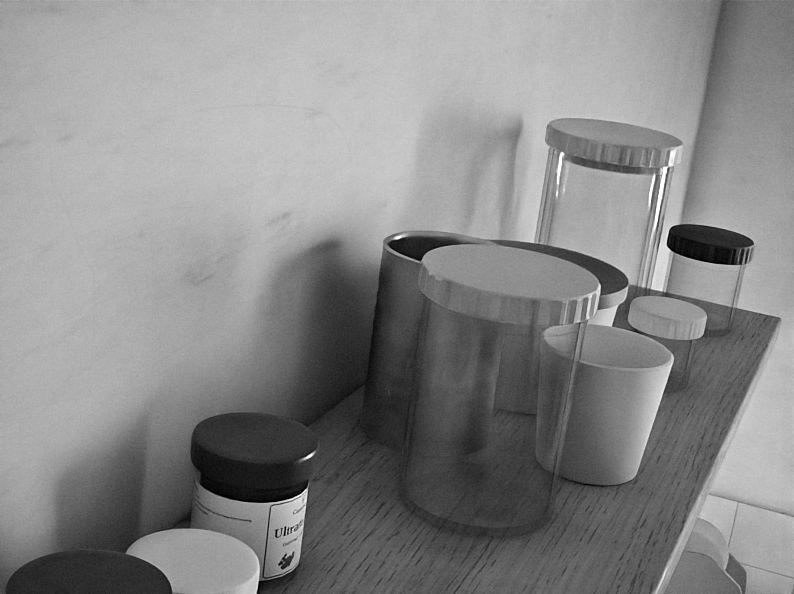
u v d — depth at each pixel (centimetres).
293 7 65.4
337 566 63.3
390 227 85.2
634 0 138.0
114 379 57.4
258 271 68.4
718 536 205.0
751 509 210.2
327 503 69.4
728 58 196.5
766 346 104.2
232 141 62.6
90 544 58.7
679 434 84.6
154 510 63.6
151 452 62.0
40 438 53.1
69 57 49.2
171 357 61.8
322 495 70.2
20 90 47.0
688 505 74.7
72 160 50.9
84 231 52.7
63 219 51.2
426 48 84.0
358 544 65.6
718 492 212.4
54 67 48.5
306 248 73.5
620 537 69.9
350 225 78.8
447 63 88.4
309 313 75.9
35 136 48.4
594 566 66.6
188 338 62.9
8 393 50.4
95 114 51.6
